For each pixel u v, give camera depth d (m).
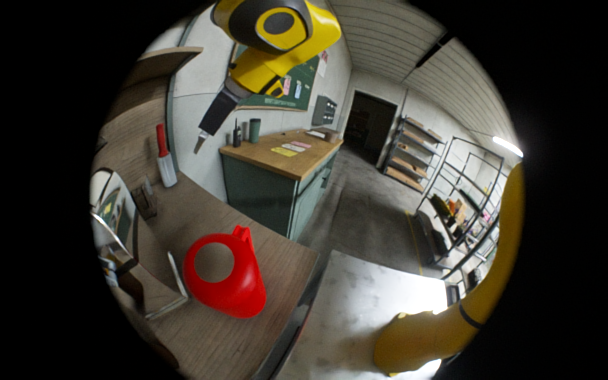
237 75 0.126
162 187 0.342
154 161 0.312
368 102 5.372
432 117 2.459
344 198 2.156
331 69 1.616
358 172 3.274
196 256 0.103
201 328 0.106
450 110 1.820
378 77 2.607
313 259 0.301
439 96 1.649
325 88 1.796
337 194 2.209
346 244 1.415
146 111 0.165
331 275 0.269
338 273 0.276
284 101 1.047
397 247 1.475
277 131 1.228
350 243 1.435
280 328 0.161
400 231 1.748
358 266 0.297
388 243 1.515
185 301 0.122
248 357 0.094
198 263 0.098
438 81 1.109
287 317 0.183
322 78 1.519
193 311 0.126
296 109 1.297
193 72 0.272
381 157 3.870
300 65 0.921
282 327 0.164
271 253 0.291
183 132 0.419
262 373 0.244
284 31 0.063
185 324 0.092
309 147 0.961
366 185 2.756
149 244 0.102
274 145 0.859
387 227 1.773
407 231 1.775
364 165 3.916
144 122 0.182
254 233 0.324
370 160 4.670
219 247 0.122
